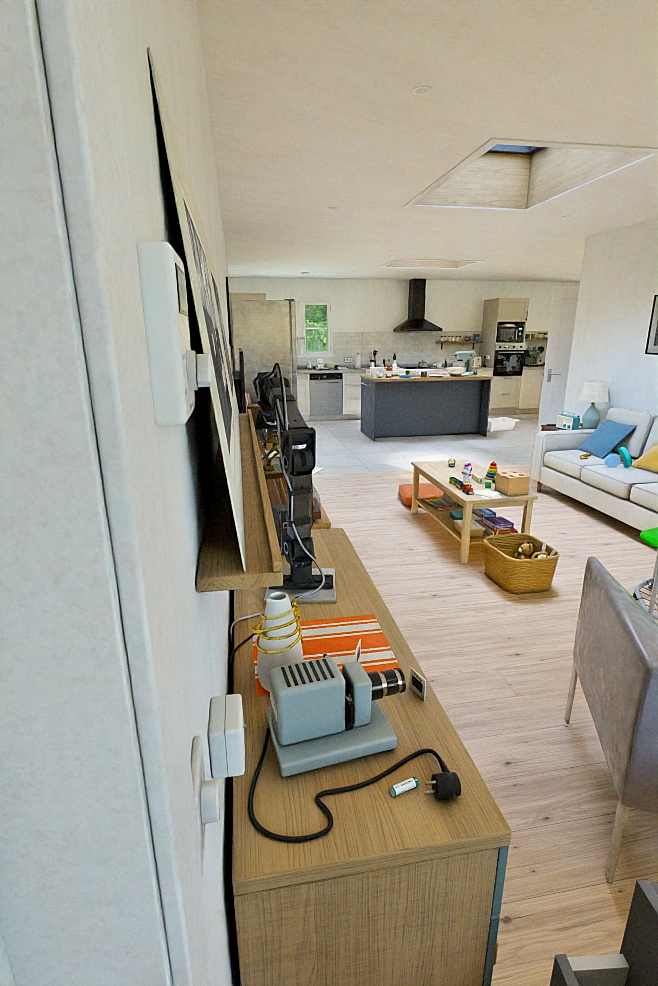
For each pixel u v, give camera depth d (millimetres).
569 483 4527
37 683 235
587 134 2643
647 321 4713
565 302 6012
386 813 799
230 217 4443
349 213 4320
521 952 1287
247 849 744
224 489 903
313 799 824
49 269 189
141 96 389
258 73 2013
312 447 1392
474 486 3629
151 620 252
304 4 1595
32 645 229
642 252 4726
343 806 811
